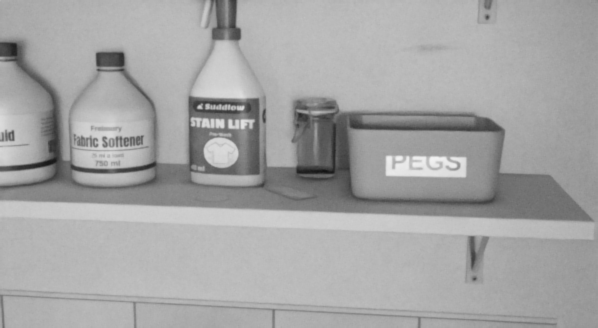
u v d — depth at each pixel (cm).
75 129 92.7
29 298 115.1
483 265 105.7
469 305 106.9
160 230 110.8
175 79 106.6
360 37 102.4
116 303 113.4
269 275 109.9
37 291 114.8
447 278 106.7
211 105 92.7
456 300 107.1
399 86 102.9
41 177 95.4
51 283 114.5
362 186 86.8
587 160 101.4
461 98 102.1
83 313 114.4
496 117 102.0
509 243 104.7
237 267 110.3
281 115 105.6
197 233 110.2
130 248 111.9
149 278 112.4
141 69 107.0
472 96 101.9
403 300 108.0
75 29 107.2
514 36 99.9
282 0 102.9
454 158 85.1
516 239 104.5
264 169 95.0
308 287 109.5
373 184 86.5
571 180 102.2
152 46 106.2
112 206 85.5
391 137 85.0
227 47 92.4
